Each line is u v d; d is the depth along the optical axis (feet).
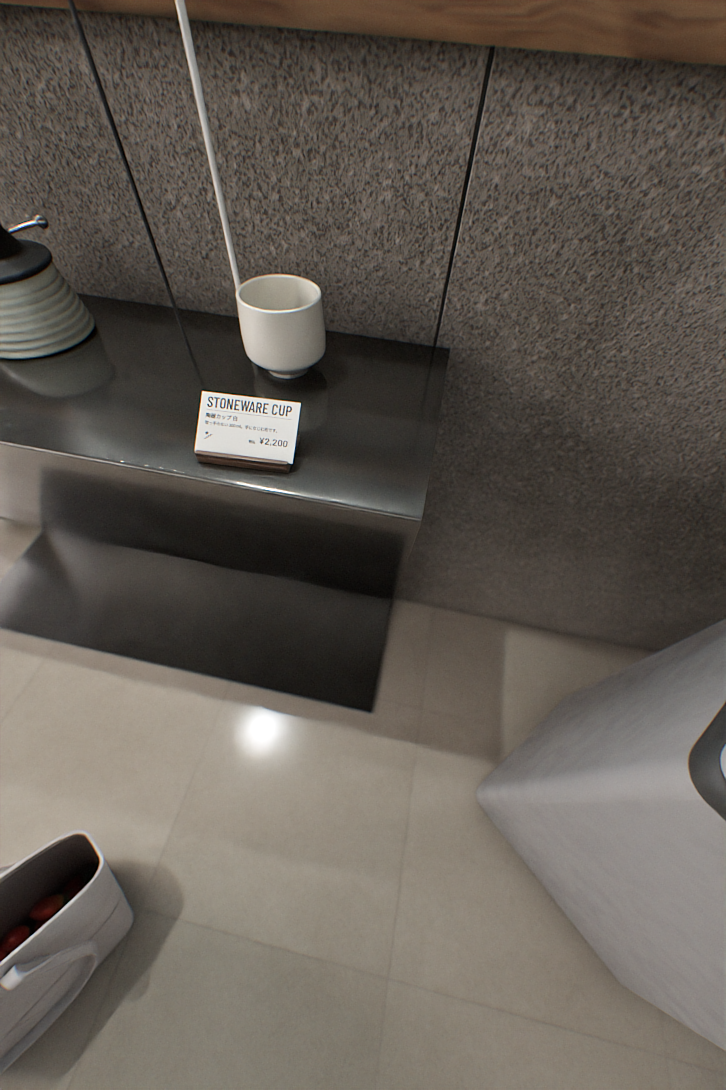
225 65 1.062
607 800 1.304
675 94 0.951
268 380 1.383
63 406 1.257
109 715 2.813
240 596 3.373
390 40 0.972
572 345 1.459
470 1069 1.963
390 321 1.521
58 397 1.282
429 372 1.453
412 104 1.051
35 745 2.687
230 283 1.527
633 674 2.089
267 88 1.081
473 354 1.560
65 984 1.907
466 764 2.730
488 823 2.543
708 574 2.341
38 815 2.469
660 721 1.323
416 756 2.746
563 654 3.214
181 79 1.100
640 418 1.636
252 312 1.170
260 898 2.292
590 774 1.402
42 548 3.563
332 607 3.350
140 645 3.095
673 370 1.459
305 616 3.293
